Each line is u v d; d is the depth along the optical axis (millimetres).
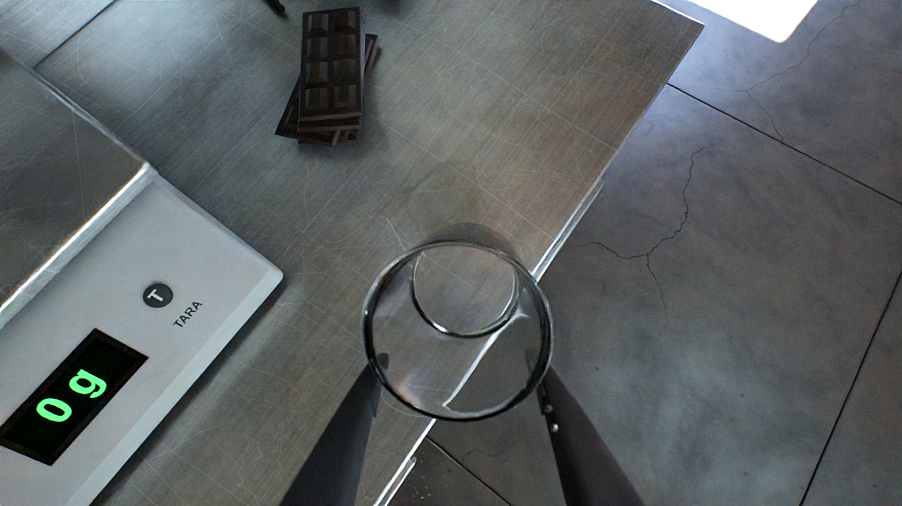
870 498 1055
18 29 403
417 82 409
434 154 384
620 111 391
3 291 243
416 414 317
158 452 315
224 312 303
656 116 1411
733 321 1198
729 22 1518
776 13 1523
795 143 1361
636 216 1305
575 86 401
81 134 274
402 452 309
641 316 1212
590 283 1247
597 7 429
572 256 1273
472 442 1127
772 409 1125
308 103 362
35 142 274
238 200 377
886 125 1369
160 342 288
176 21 444
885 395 1125
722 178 1333
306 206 373
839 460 1083
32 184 264
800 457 1088
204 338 299
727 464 1089
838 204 1293
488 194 370
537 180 372
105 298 274
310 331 339
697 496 1069
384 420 316
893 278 1219
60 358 266
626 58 408
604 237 1288
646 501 1070
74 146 272
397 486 394
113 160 267
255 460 311
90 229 260
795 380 1144
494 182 373
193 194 381
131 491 308
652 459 1099
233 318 312
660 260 1260
